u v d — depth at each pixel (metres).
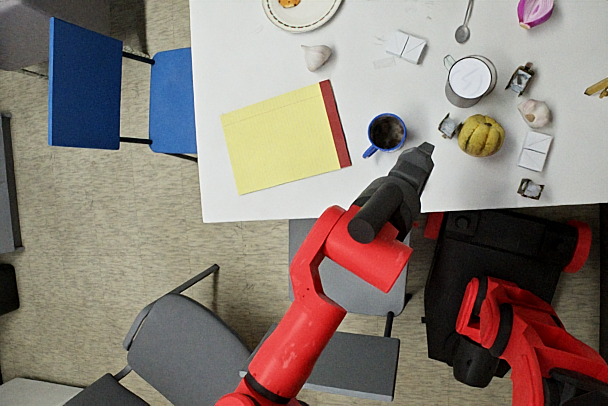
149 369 1.465
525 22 0.746
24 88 2.171
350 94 0.905
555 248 1.237
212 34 0.992
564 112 0.777
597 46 0.748
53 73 1.037
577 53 0.760
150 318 1.422
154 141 1.394
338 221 0.474
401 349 1.655
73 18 1.408
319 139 0.927
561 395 0.576
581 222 1.307
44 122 2.140
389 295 1.197
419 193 0.608
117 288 2.067
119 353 2.105
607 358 1.361
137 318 1.431
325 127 0.920
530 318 0.868
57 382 2.280
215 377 1.376
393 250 0.456
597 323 1.423
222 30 0.983
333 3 0.885
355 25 0.888
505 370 1.379
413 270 1.617
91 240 2.095
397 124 0.875
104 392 1.370
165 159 1.914
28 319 2.308
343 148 0.912
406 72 0.865
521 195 0.803
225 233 1.849
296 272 0.469
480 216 1.349
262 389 0.448
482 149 0.761
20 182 2.233
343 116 0.914
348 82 0.904
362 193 0.538
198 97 1.016
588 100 0.762
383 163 0.896
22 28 1.368
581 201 0.781
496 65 0.809
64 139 1.087
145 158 1.948
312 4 0.907
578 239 1.259
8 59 1.638
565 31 0.763
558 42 0.769
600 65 0.750
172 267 1.950
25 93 2.171
